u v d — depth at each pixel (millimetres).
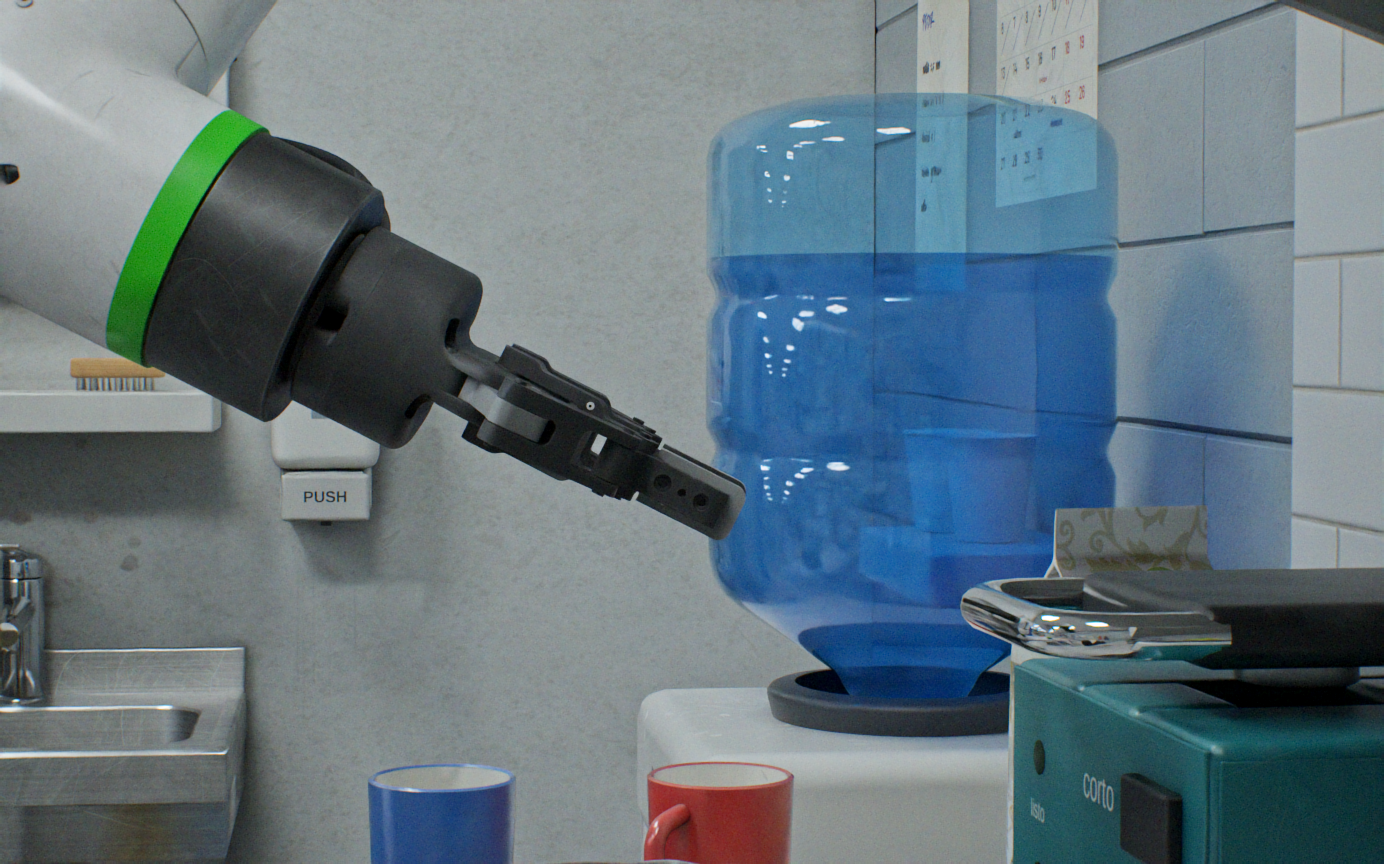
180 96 938
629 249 2667
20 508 2596
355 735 2648
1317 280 1420
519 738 2670
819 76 2686
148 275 911
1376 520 1338
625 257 2667
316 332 924
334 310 927
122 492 2609
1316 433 1422
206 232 910
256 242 911
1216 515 1623
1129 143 1804
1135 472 1790
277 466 2628
